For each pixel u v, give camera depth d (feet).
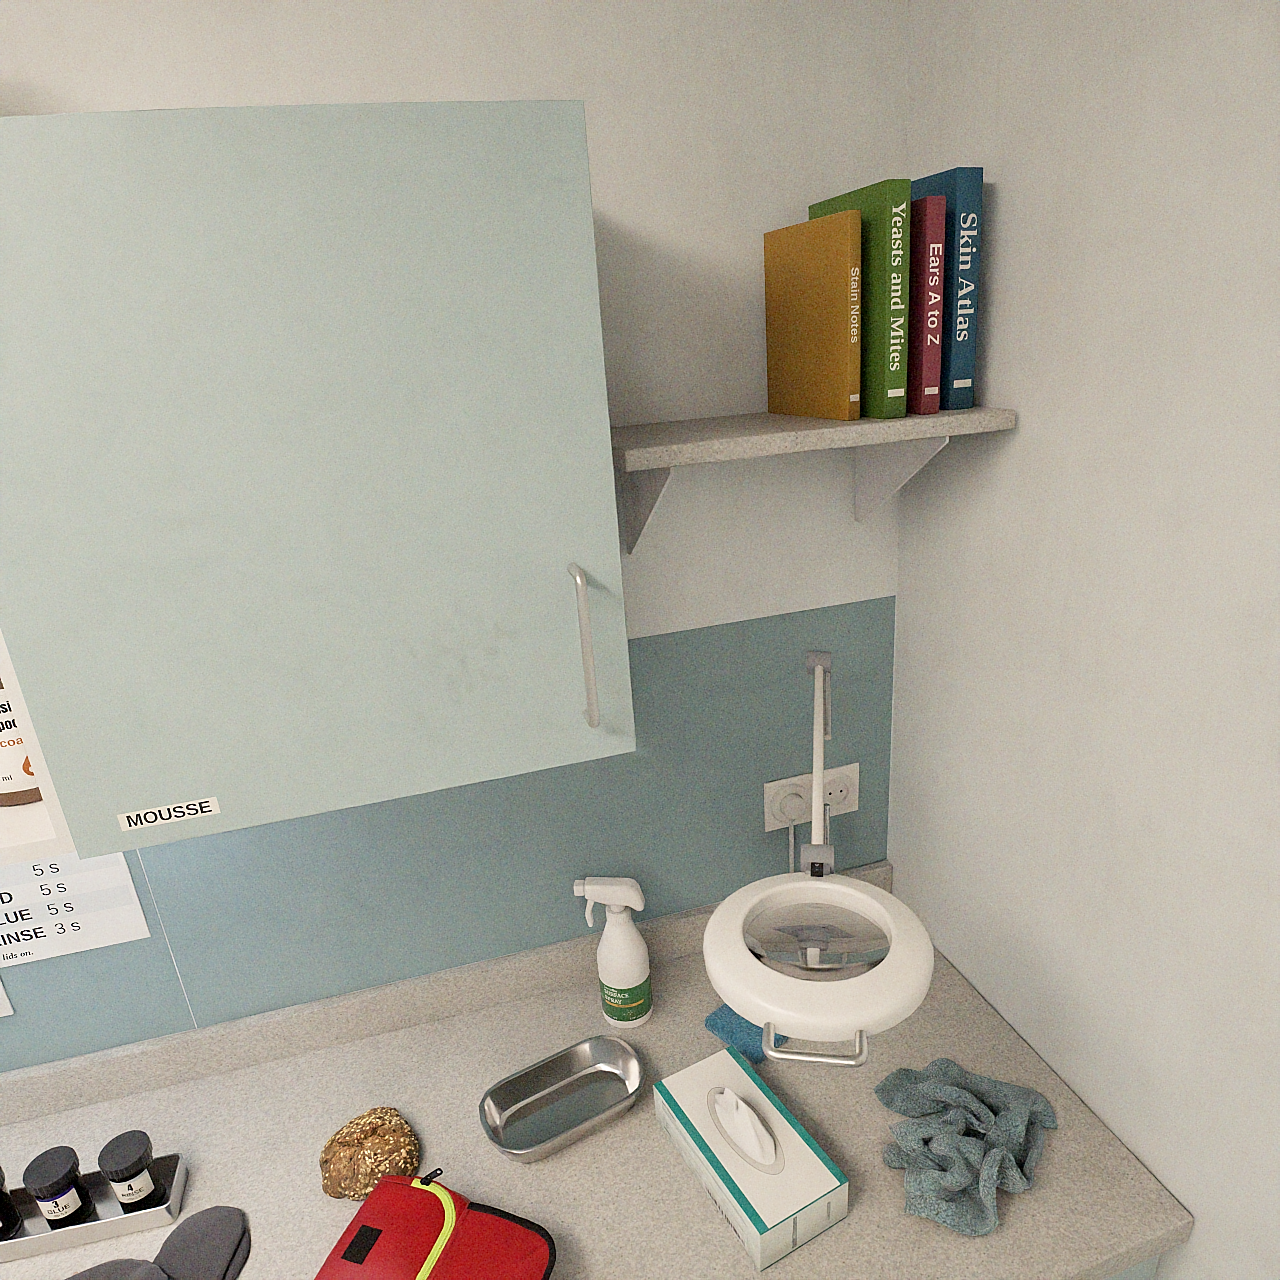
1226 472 2.319
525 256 2.172
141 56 2.618
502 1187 3.144
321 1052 3.838
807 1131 3.281
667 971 4.196
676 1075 3.345
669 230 3.254
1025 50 2.730
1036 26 2.666
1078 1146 3.113
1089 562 2.865
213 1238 2.960
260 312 2.039
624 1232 2.947
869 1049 3.639
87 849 2.312
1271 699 2.297
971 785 3.729
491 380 2.243
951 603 3.659
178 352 2.014
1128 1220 2.828
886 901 2.507
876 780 4.374
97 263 1.910
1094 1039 3.201
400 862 3.746
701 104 3.144
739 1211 2.815
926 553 3.777
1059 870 3.256
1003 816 3.544
